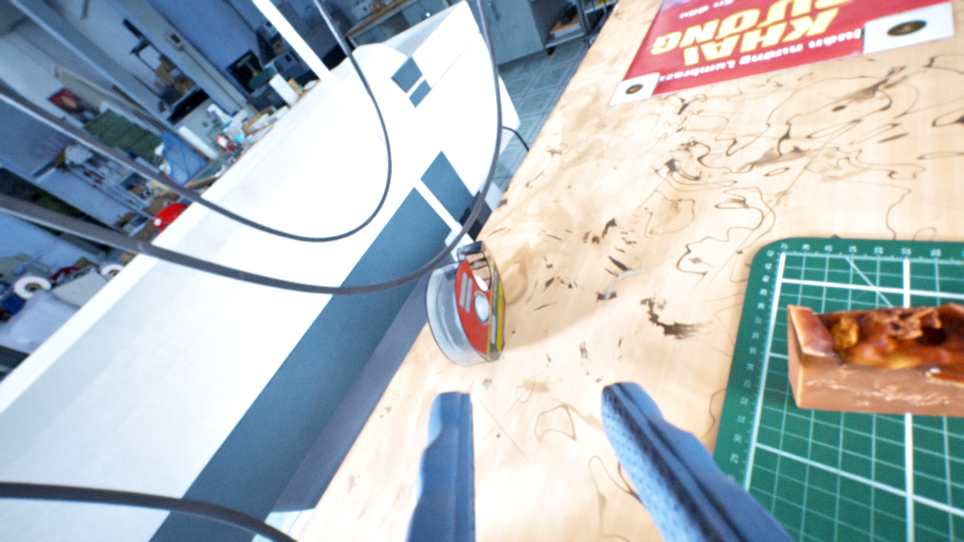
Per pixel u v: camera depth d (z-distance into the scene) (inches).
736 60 13.72
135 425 13.00
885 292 7.20
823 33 12.35
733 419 7.15
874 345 4.75
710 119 12.57
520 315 11.46
